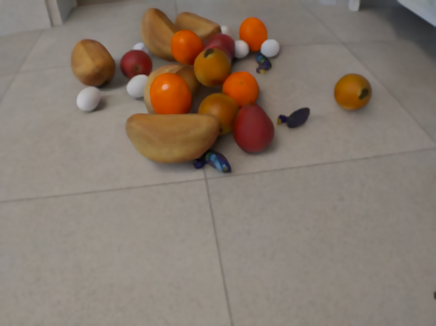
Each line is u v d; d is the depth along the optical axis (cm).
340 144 60.3
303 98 71.2
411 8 81.0
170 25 79.7
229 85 63.2
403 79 77.4
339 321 37.2
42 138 62.6
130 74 73.0
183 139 50.7
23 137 63.0
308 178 54.3
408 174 54.4
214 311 38.7
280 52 87.1
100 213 49.5
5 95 74.7
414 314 37.1
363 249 44.3
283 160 57.4
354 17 107.0
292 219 48.4
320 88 74.1
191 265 43.2
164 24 78.4
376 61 84.0
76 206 50.5
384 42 92.8
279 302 39.3
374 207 49.6
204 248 45.1
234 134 56.9
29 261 43.3
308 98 71.2
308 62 83.1
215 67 63.0
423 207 49.2
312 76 78.0
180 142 50.5
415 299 38.5
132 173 55.6
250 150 56.8
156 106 56.8
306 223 47.8
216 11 110.0
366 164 56.4
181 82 56.6
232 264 43.3
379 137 61.6
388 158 57.4
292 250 44.6
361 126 64.1
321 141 60.9
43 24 102.8
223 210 49.8
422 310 37.4
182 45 71.9
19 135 63.5
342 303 38.9
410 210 48.9
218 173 55.4
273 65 81.9
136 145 51.6
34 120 67.0
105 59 70.7
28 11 99.0
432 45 92.6
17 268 42.4
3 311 37.8
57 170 56.2
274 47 81.8
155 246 45.4
